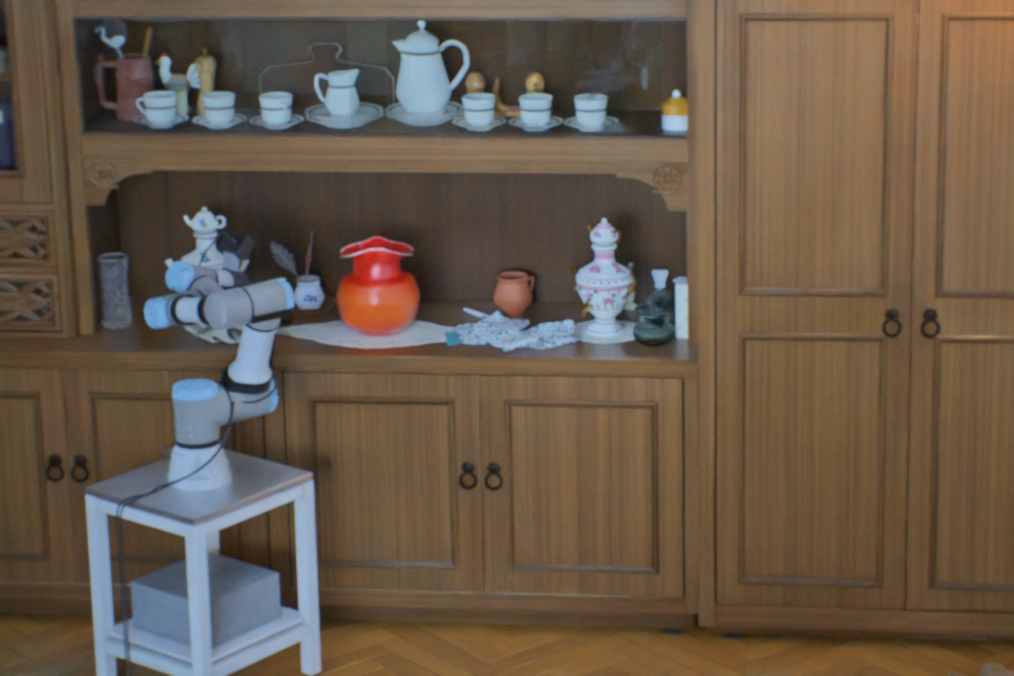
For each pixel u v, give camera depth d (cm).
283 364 584.3
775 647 587.3
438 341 590.4
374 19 574.0
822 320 566.5
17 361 591.0
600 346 584.8
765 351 569.9
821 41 550.0
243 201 620.1
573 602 593.0
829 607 585.0
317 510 593.2
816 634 589.7
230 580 563.3
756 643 589.6
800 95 553.6
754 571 584.1
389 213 616.9
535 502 587.4
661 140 573.8
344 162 583.5
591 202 610.8
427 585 595.8
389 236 618.5
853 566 581.2
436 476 588.3
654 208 609.6
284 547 597.0
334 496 592.3
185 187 620.7
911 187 556.4
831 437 573.6
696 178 575.3
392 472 589.2
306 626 569.2
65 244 592.3
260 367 555.1
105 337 598.6
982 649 584.7
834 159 556.6
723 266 565.7
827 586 582.7
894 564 580.0
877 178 556.7
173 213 622.8
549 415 581.4
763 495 579.0
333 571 597.4
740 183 559.6
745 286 566.1
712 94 555.5
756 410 573.8
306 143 582.9
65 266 593.8
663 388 576.8
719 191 561.2
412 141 580.1
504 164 579.6
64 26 581.6
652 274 614.0
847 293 563.7
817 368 569.6
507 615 598.6
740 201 560.7
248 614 561.8
